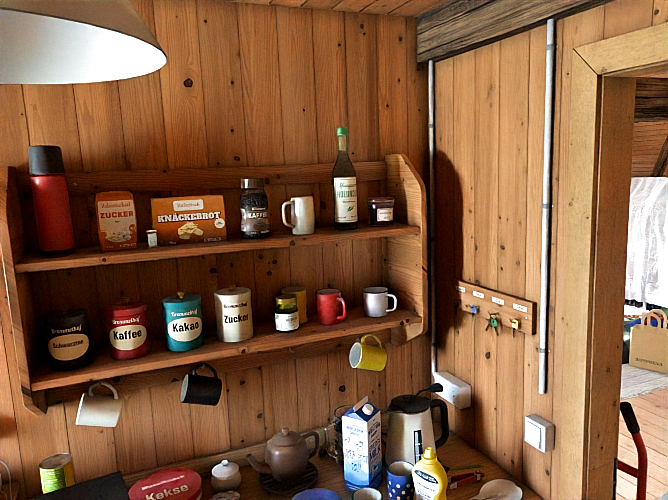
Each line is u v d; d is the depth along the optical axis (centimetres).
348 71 166.9
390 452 158.7
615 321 128.6
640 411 383.6
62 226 128.2
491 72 149.4
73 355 130.3
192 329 141.2
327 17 161.9
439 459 168.3
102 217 131.4
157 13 143.2
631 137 124.1
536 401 146.0
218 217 143.6
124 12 39.9
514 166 144.6
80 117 139.2
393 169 171.5
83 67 56.4
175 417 159.7
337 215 158.3
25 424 143.7
